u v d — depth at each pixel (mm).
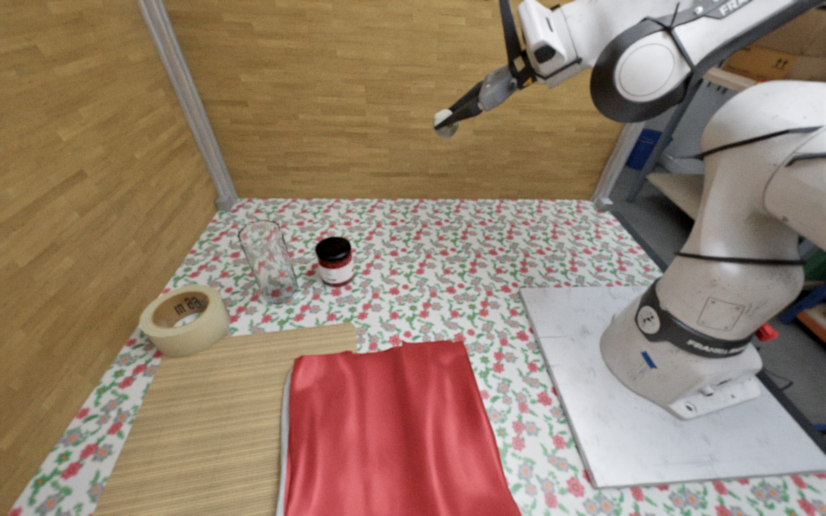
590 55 436
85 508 362
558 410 469
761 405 475
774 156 298
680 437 436
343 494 366
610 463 409
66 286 422
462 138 767
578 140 790
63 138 420
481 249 728
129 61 527
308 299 598
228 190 784
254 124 713
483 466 393
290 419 413
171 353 489
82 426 423
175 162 636
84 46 450
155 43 580
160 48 586
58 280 412
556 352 525
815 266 1410
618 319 537
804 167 276
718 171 351
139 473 385
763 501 398
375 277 648
